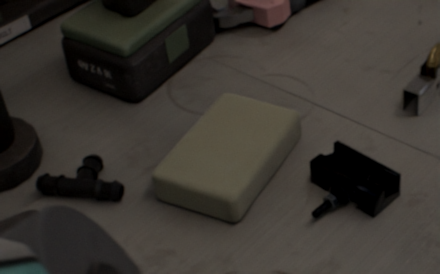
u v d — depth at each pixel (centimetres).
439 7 84.9
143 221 63.8
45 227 7.8
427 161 68.7
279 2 80.3
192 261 61.0
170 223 63.7
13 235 7.8
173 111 73.1
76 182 64.7
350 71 77.2
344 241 62.5
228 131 66.8
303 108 73.4
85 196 65.7
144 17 72.6
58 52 79.1
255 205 65.1
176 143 70.1
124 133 71.0
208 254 61.5
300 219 64.0
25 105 73.5
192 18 75.9
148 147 69.7
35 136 67.4
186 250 61.8
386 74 76.9
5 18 79.0
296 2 82.3
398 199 65.6
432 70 73.7
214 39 80.7
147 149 69.6
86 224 8.7
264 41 80.5
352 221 63.9
